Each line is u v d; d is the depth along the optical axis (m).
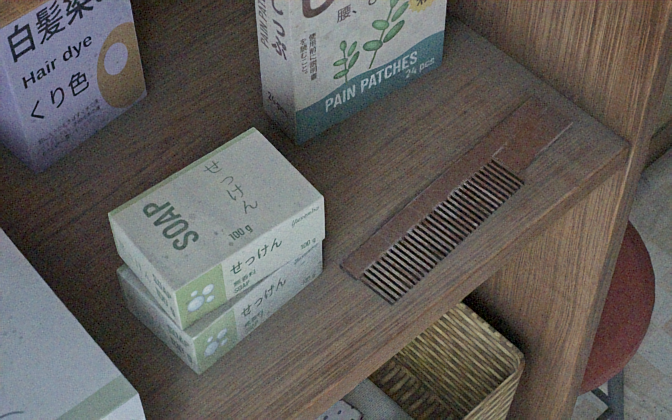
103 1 0.673
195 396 0.626
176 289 0.583
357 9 0.674
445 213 0.692
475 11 0.770
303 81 0.687
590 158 0.717
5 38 0.632
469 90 0.750
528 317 0.933
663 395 1.643
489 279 0.947
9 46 0.637
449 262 0.674
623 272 1.253
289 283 0.648
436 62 0.757
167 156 0.721
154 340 0.646
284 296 0.653
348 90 0.719
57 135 0.707
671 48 0.673
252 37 0.780
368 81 0.726
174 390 0.628
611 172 0.729
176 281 0.586
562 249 0.844
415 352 1.055
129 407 0.561
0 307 0.587
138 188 0.707
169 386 0.629
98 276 0.671
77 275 0.671
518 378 0.928
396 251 0.674
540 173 0.711
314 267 0.659
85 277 0.671
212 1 0.800
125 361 0.639
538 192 0.702
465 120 0.736
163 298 0.605
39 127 0.691
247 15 0.792
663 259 1.777
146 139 0.729
